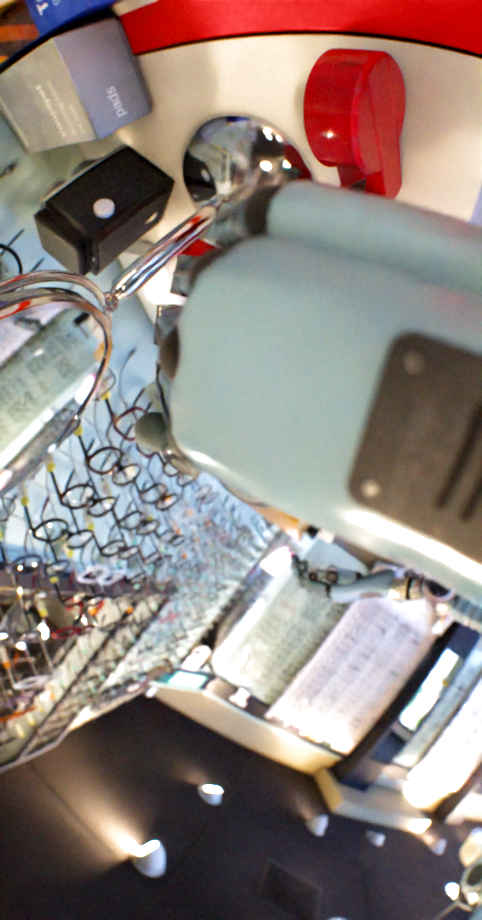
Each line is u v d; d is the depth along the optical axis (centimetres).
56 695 134.1
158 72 16.4
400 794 257.3
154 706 236.3
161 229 36.6
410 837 194.6
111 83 15.9
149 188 27.0
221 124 18.5
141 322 56.1
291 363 6.7
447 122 11.6
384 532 6.8
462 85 9.1
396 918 87.2
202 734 237.0
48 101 16.2
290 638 269.2
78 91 14.8
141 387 65.7
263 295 6.6
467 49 7.2
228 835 134.4
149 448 15.2
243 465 8.2
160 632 157.2
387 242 5.6
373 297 5.6
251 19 10.4
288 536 243.2
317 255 6.3
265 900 92.3
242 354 7.3
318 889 107.4
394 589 56.1
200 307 7.7
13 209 28.3
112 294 21.1
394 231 5.5
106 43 12.9
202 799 157.9
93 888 63.8
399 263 5.7
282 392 7.0
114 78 15.7
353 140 11.2
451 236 5.0
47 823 83.9
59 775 115.1
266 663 263.7
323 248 6.4
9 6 7.3
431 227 5.1
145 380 65.5
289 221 6.5
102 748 154.7
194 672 236.7
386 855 158.7
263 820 162.0
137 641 139.8
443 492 5.6
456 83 9.2
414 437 5.6
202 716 253.8
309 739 255.3
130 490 76.4
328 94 9.8
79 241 25.7
